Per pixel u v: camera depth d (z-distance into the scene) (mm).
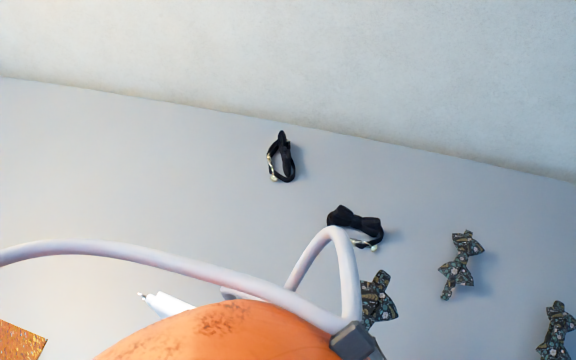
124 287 644
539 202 750
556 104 700
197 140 840
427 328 607
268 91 870
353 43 725
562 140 757
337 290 646
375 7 659
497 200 752
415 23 662
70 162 805
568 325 563
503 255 682
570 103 689
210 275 159
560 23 584
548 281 650
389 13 661
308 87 834
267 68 821
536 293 637
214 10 741
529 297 633
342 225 706
